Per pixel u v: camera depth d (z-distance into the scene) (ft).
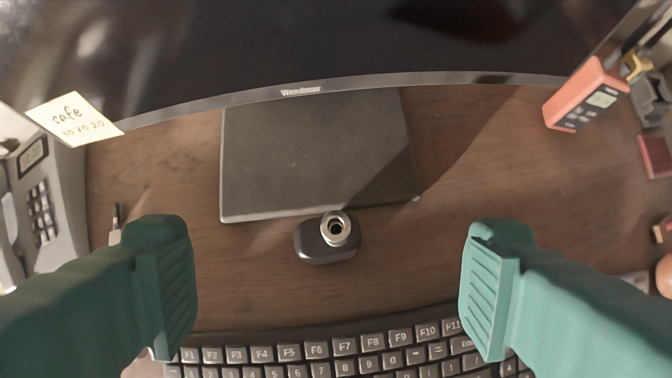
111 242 0.849
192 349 0.757
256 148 0.959
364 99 1.006
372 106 0.999
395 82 0.683
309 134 0.971
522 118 1.049
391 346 0.771
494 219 0.366
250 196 0.917
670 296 0.724
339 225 0.589
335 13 0.458
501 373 0.750
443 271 0.902
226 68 0.548
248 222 0.942
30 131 1.020
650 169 0.972
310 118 0.987
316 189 0.923
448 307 0.812
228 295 0.881
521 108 1.061
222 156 0.954
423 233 0.934
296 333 0.794
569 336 0.176
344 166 0.942
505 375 0.745
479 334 0.312
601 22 0.433
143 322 0.252
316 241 0.623
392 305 0.876
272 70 0.582
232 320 0.860
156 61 0.474
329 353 0.768
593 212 0.949
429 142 1.015
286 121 0.984
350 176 0.934
